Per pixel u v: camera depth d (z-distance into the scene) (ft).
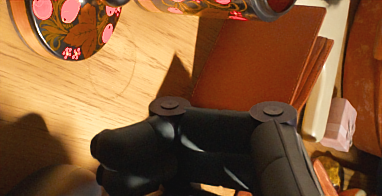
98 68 1.605
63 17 1.376
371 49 2.987
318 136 2.713
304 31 1.970
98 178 0.776
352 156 3.381
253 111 0.757
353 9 3.118
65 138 1.535
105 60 1.623
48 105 1.475
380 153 3.207
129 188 0.760
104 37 1.507
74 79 1.537
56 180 1.369
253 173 0.788
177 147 0.775
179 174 0.813
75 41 1.422
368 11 3.061
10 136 1.391
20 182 1.395
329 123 2.845
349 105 2.886
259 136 0.722
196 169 0.799
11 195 1.352
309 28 1.970
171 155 0.797
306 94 1.955
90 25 1.448
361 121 3.092
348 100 3.082
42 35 1.346
